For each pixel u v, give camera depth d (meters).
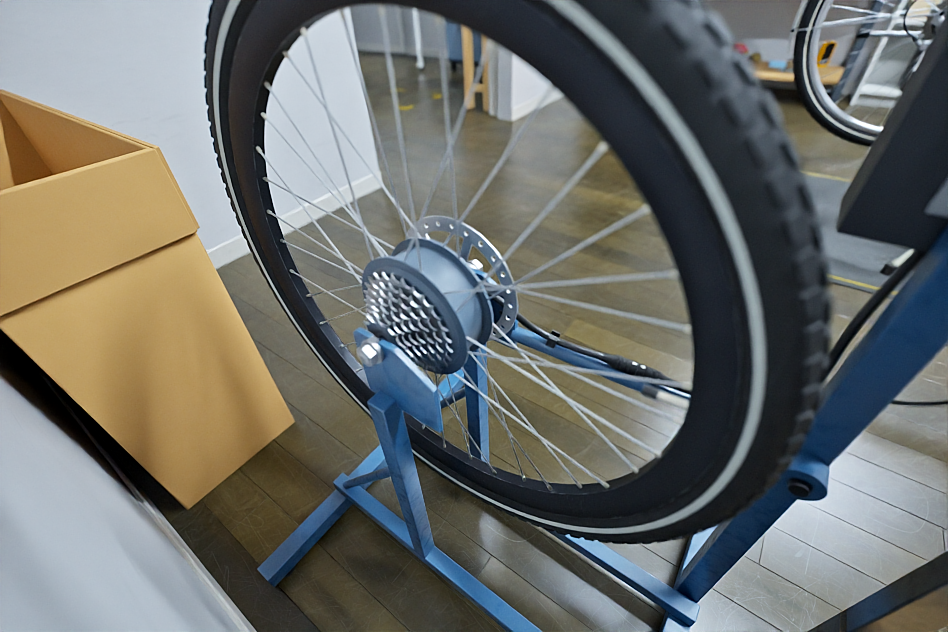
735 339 0.245
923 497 0.787
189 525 0.799
